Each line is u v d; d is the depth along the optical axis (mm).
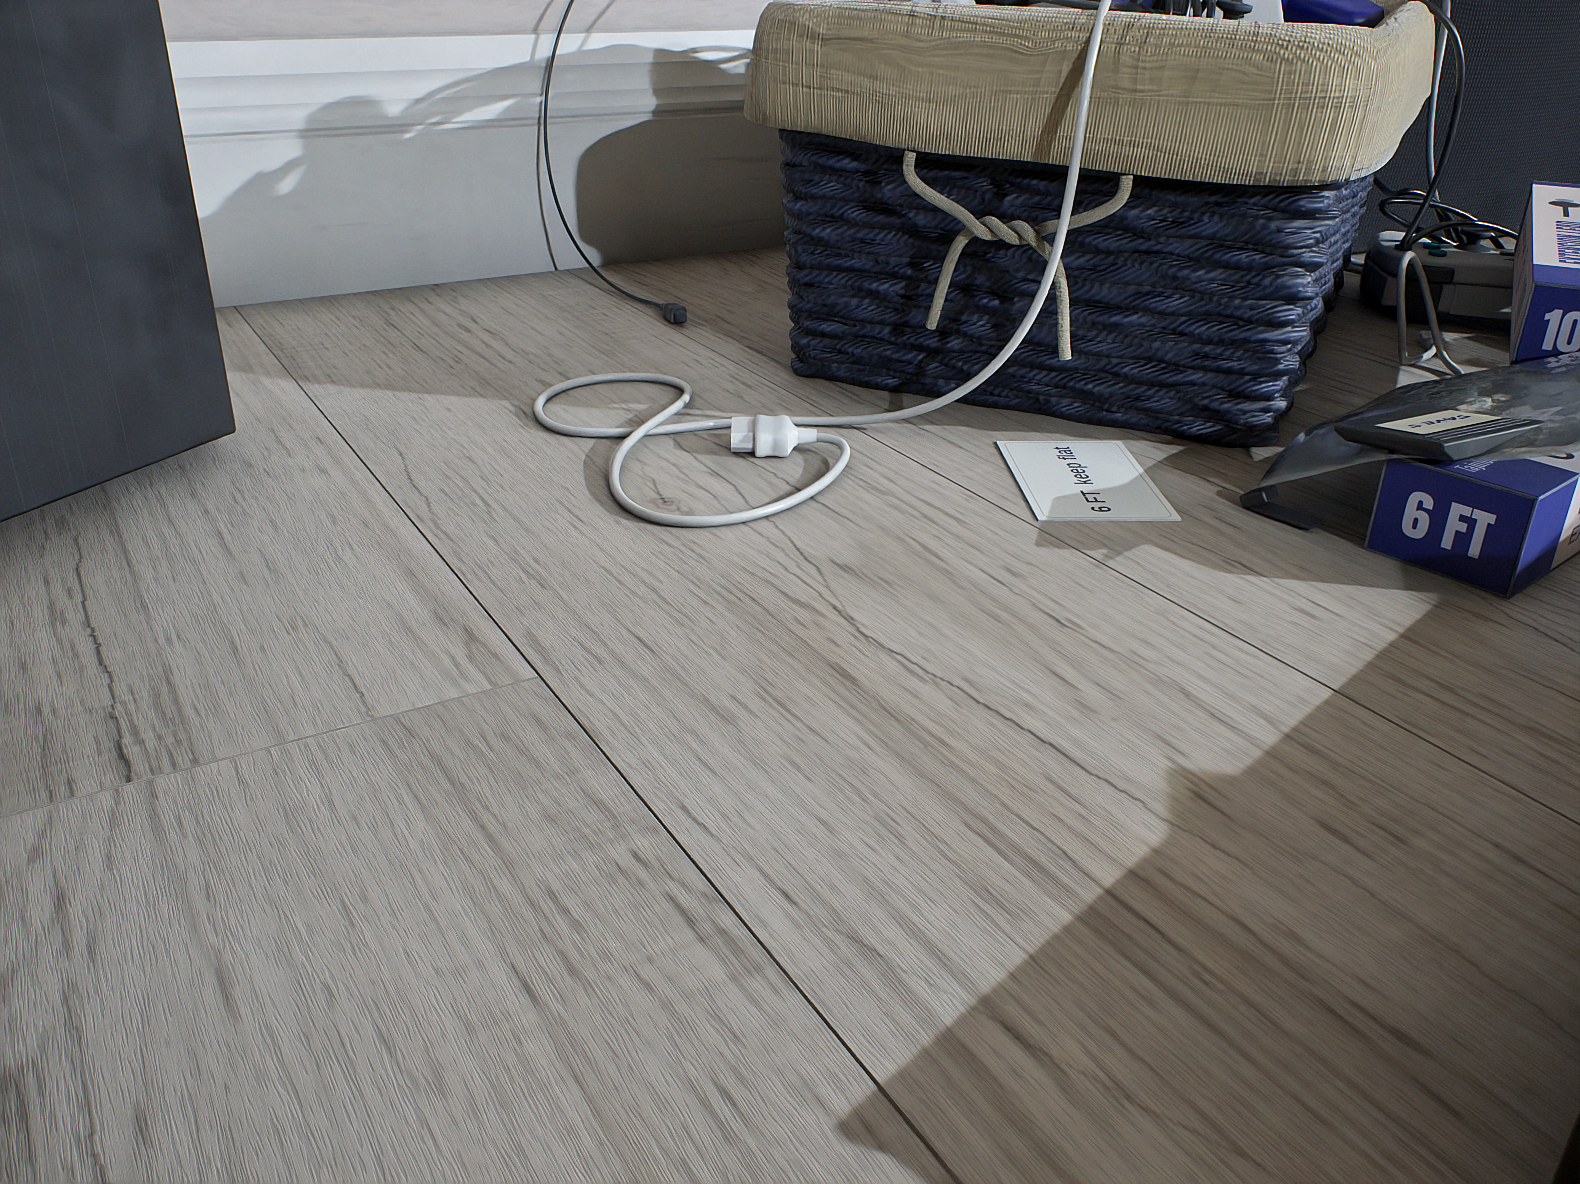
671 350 687
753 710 373
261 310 742
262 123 721
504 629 413
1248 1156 240
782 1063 257
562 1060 257
